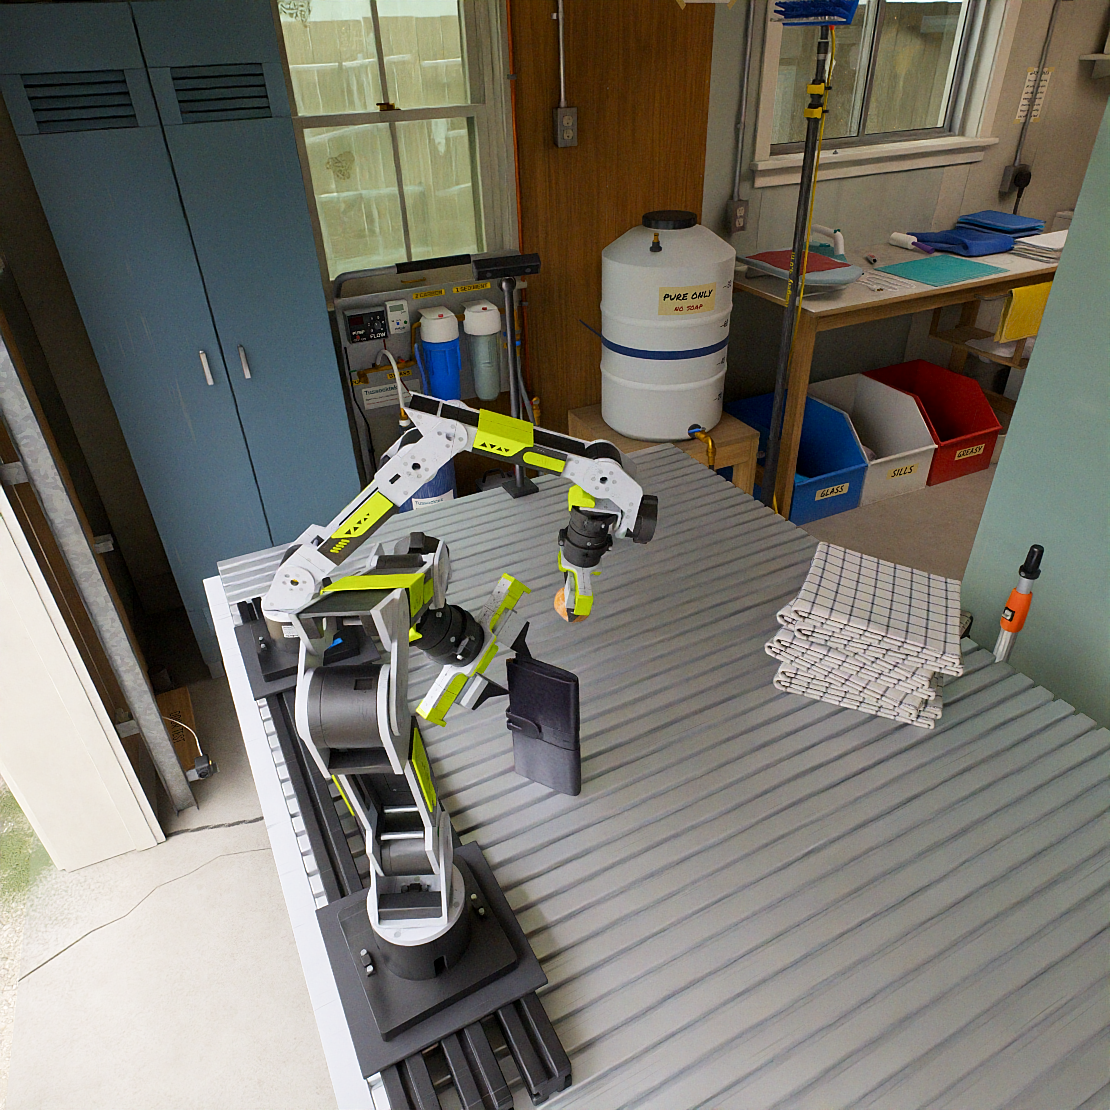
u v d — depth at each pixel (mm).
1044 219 3827
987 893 903
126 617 2393
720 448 2907
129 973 1783
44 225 2216
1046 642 1483
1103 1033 787
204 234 1948
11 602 1621
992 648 1599
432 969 771
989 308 3969
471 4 2486
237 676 1254
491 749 1106
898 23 5646
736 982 828
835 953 850
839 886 915
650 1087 749
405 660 590
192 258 1962
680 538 1545
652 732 1136
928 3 5662
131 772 1926
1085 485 1337
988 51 3267
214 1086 1585
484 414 1064
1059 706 1141
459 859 889
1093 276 1240
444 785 1056
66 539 1684
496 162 2698
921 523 3259
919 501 3407
